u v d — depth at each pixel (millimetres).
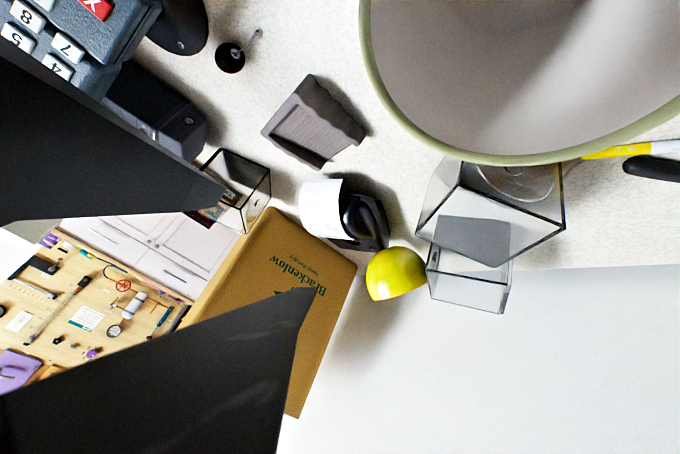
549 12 157
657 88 82
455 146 115
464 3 168
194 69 297
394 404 395
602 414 256
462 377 358
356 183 347
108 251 1884
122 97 296
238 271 416
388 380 425
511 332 352
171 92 325
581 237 280
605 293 311
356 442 398
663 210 226
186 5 235
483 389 334
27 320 1740
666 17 90
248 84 285
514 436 288
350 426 419
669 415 230
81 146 74
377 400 416
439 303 449
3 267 1808
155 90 317
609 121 92
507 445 288
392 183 322
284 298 67
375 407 412
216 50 241
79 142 73
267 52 248
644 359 260
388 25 107
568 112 108
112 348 1979
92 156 77
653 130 185
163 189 97
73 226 1794
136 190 91
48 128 67
